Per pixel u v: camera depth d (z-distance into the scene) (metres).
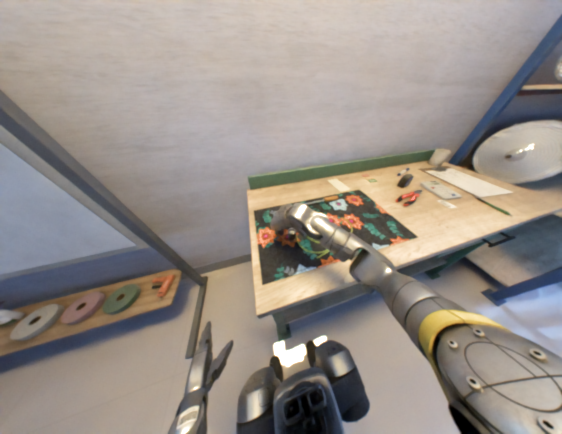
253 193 0.735
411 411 0.687
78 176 0.471
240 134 0.638
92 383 0.775
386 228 0.526
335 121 0.722
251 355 0.845
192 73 0.481
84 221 0.563
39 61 0.388
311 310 0.836
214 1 0.406
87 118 0.479
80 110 0.463
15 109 0.366
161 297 0.809
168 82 0.479
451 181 0.781
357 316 0.981
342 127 0.753
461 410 0.091
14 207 0.472
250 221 0.575
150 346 0.885
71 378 0.791
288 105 0.620
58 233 0.564
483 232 0.507
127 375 0.795
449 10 0.569
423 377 0.767
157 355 0.854
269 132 0.667
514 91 0.800
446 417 0.673
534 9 0.654
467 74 0.763
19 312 0.754
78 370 0.813
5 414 0.704
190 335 0.892
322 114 0.683
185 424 0.232
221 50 0.467
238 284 1.161
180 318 0.993
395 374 0.778
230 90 0.536
